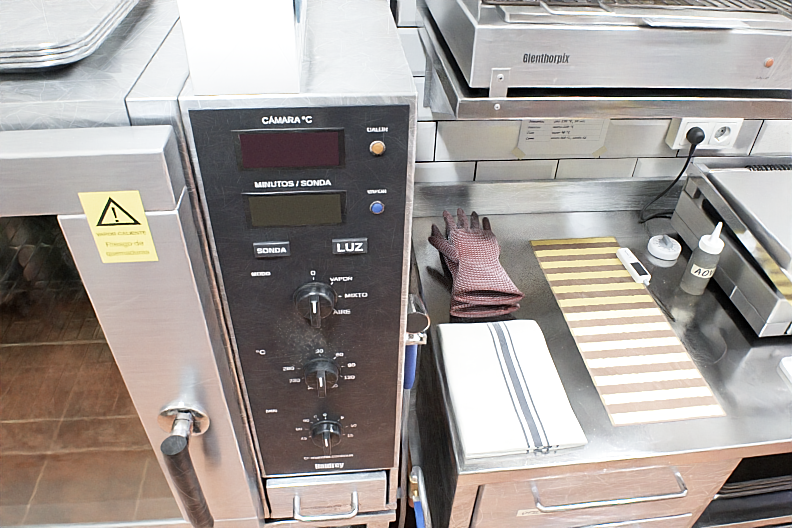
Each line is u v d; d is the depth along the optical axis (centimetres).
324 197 56.3
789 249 102.4
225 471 74.9
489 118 79.6
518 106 78.8
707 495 109.2
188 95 49.2
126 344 58.8
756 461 128.5
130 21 65.3
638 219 143.8
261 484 87.9
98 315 55.9
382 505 93.2
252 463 84.0
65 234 49.7
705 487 103.0
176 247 51.8
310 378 70.4
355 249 60.3
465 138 131.8
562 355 107.6
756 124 137.1
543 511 92.6
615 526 108.8
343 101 50.7
